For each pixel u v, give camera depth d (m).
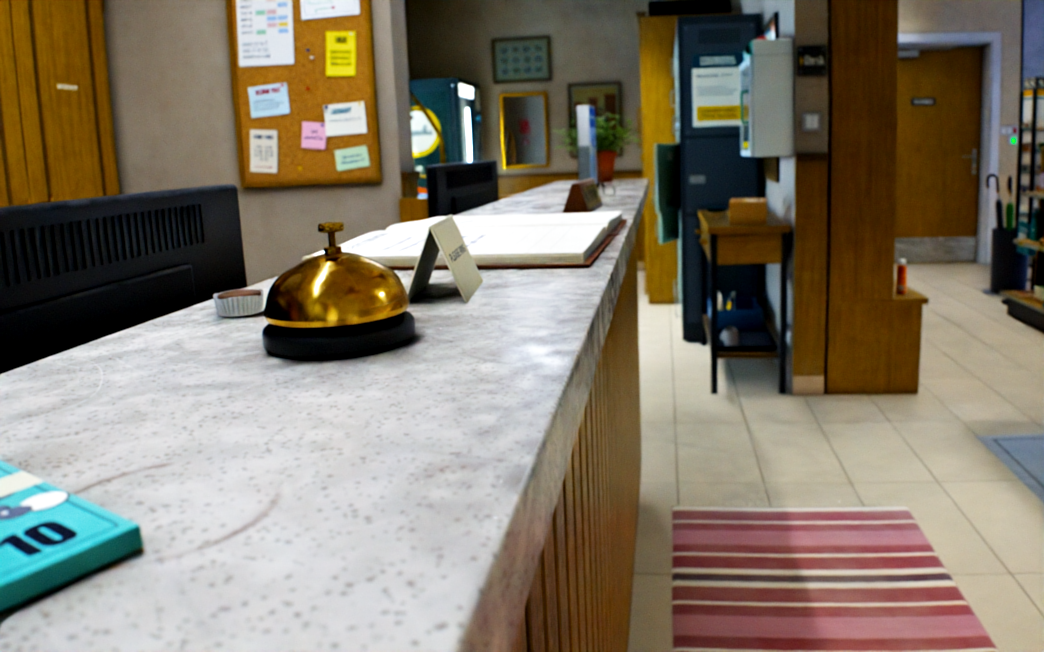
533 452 0.267
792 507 2.515
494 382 0.349
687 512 2.510
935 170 7.132
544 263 0.684
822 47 3.353
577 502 0.755
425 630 0.166
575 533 0.744
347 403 0.326
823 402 3.529
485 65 7.336
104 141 2.659
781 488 2.662
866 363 3.582
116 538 0.194
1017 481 2.590
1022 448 2.853
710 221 3.844
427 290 0.593
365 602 0.177
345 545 0.204
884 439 3.049
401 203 2.598
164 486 0.244
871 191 3.449
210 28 2.619
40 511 0.207
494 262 0.691
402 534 0.210
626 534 1.649
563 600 0.642
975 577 2.026
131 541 0.198
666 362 4.307
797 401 3.560
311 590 0.182
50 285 0.499
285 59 2.587
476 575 0.188
